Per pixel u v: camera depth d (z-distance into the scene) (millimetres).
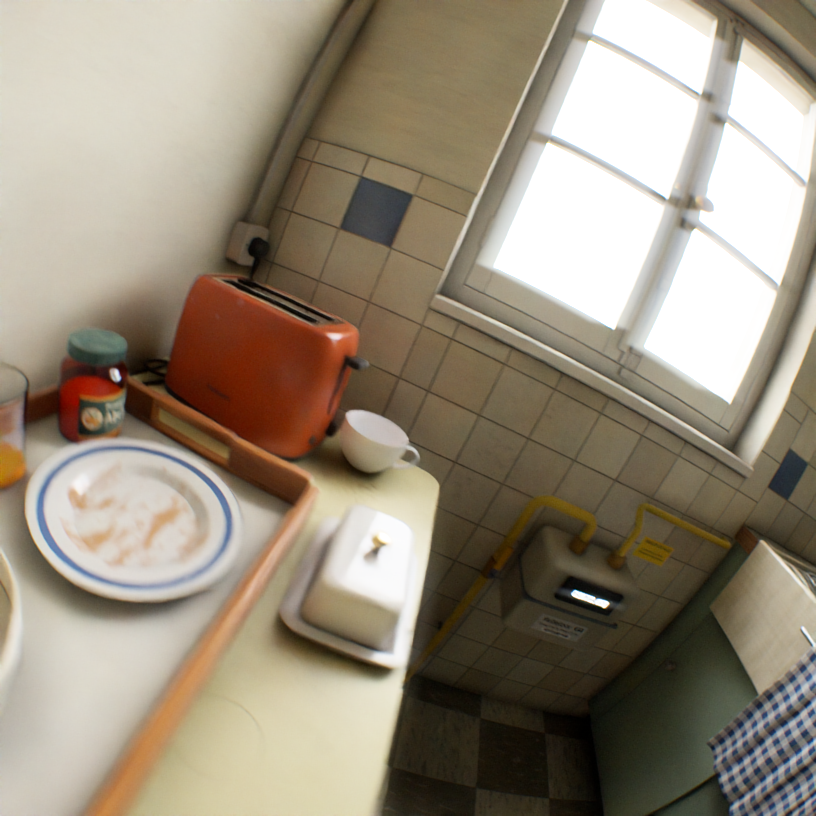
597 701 994
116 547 261
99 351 318
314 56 598
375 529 400
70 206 335
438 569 966
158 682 191
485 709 1031
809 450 705
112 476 324
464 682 1074
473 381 829
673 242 756
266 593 338
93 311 452
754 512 779
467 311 777
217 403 529
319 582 317
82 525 258
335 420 905
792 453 720
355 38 669
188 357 529
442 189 736
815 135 550
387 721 261
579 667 993
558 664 1000
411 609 377
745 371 798
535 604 760
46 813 70
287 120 652
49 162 275
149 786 140
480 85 665
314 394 515
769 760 302
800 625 464
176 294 627
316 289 834
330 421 611
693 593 876
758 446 753
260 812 158
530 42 614
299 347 485
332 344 504
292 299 604
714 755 445
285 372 494
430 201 748
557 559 737
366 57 681
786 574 571
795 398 687
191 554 288
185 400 545
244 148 593
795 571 621
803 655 414
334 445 658
